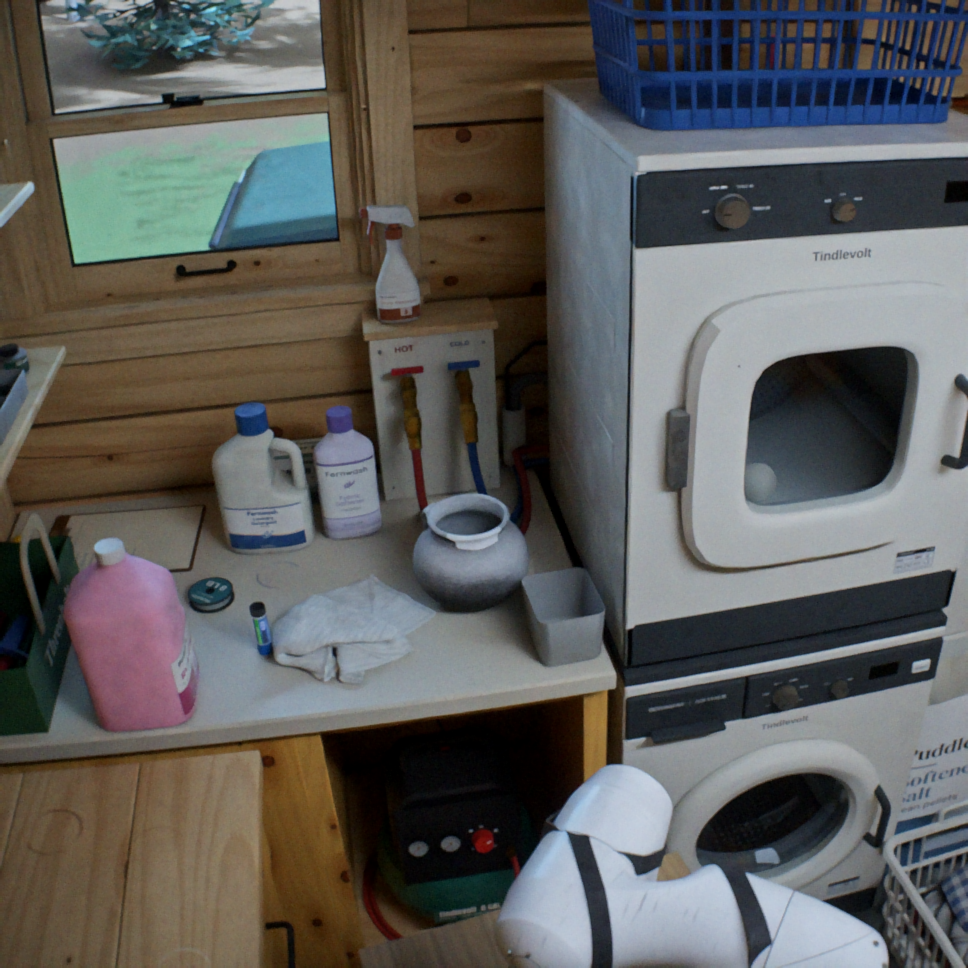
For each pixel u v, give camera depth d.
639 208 1.317
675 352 1.422
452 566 1.688
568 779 2.079
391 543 1.957
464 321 1.964
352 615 1.698
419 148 1.937
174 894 1.225
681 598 1.611
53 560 1.632
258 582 1.841
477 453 1.949
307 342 2.047
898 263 1.442
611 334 1.507
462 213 2.032
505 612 1.771
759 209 1.354
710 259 1.375
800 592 1.664
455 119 1.938
